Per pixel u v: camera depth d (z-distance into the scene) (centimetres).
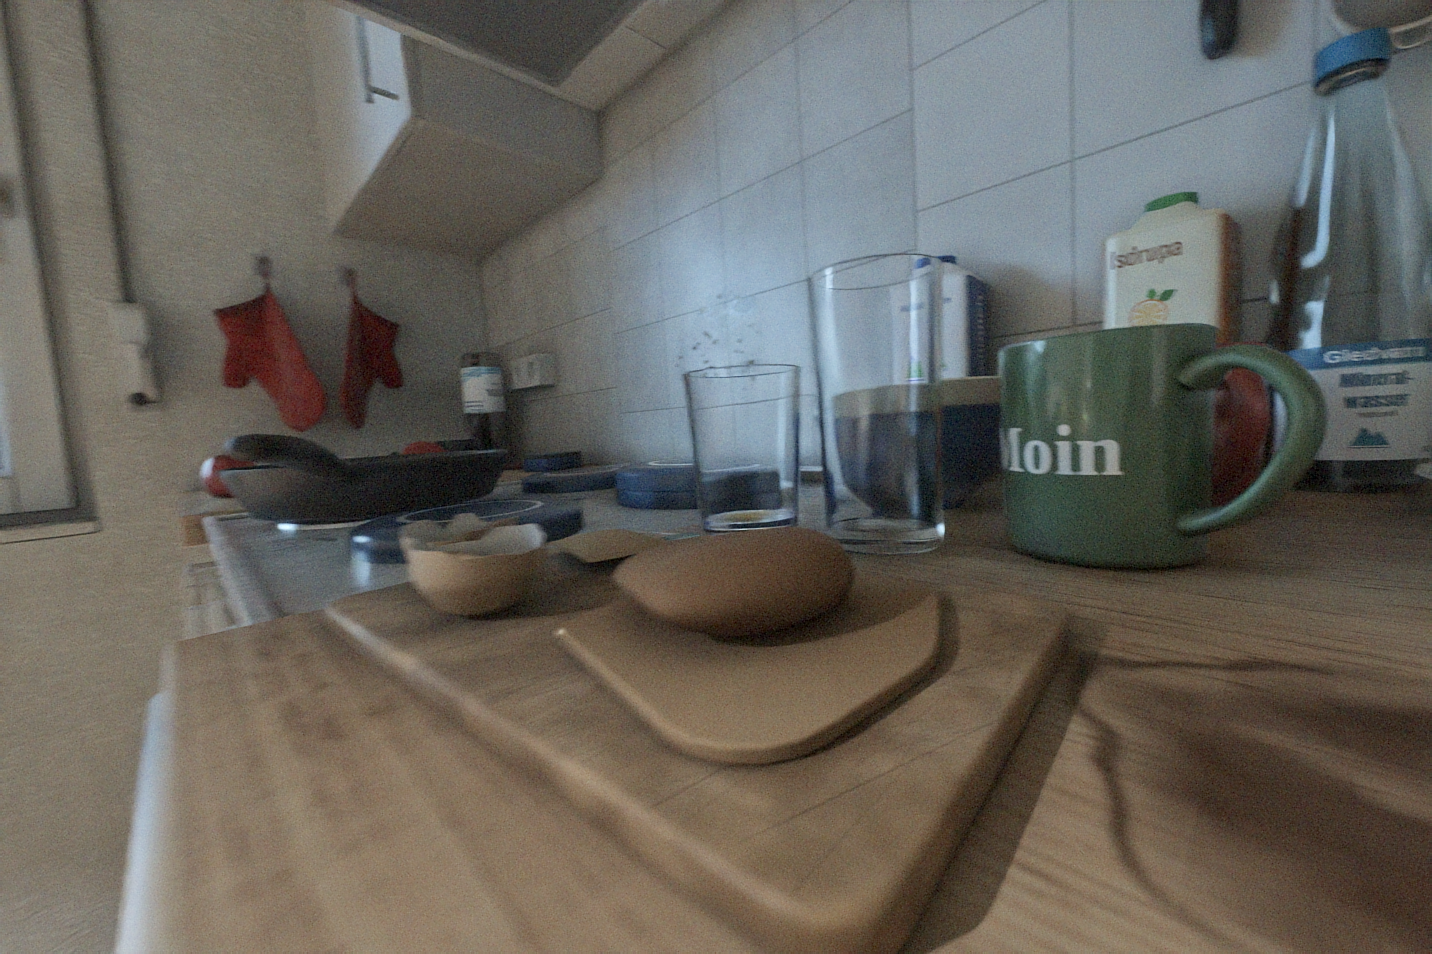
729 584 13.1
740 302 80.6
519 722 11.5
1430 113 36.2
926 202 60.1
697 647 13.8
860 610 15.7
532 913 7.9
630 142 95.2
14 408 98.4
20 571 92.8
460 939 7.6
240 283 111.9
